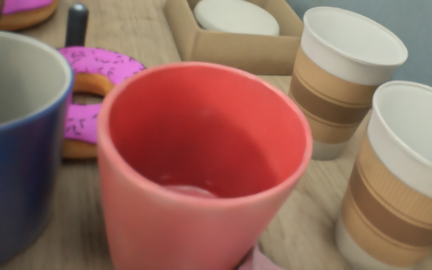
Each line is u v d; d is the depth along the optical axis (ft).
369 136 0.874
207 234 0.620
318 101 1.102
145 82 0.780
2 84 0.778
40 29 1.295
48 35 1.284
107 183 0.625
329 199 1.097
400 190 0.801
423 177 0.770
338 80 1.055
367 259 0.908
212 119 0.906
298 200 1.058
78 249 0.777
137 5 1.622
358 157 0.915
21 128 0.595
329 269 0.921
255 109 0.890
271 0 1.817
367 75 1.050
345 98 1.081
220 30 1.435
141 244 0.645
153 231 0.615
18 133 0.595
